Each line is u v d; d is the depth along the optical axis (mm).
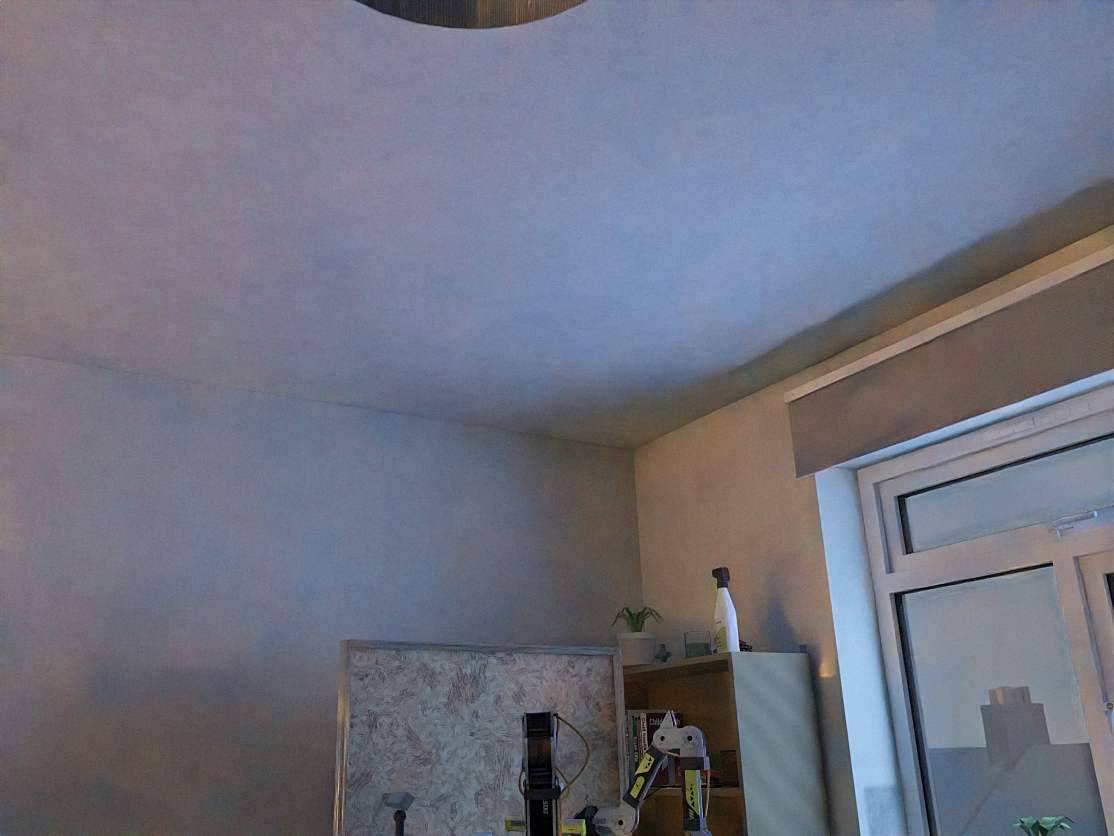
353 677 2423
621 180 1993
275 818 2685
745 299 2541
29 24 1517
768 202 2095
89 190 1953
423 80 1677
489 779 2539
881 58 1669
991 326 2442
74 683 2528
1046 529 2498
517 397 3164
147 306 2447
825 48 1640
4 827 2359
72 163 1865
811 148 1912
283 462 3002
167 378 2892
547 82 1695
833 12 1560
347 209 2056
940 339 2568
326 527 3012
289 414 3059
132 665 2612
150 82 1655
